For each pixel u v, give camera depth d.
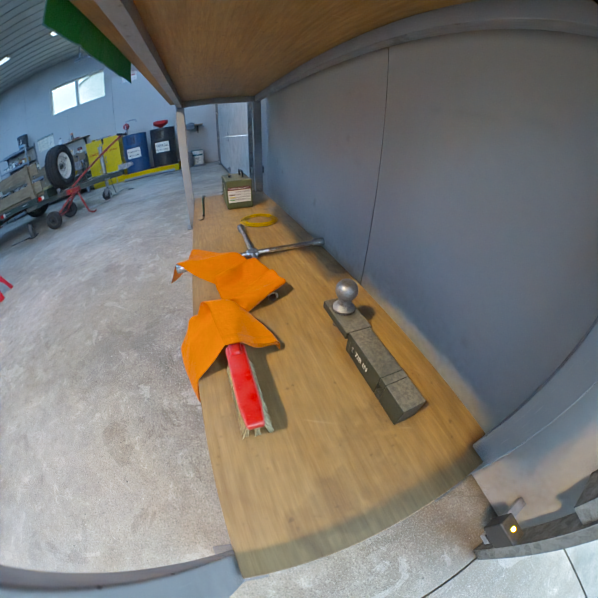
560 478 0.193
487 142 0.276
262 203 1.332
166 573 0.085
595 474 0.123
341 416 0.391
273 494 0.288
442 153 0.375
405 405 0.349
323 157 0.828
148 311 0.899
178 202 2.190
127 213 2.063
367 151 0.591
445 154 0.370
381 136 0.518
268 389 0.434
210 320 0.513
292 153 1.095
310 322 0.574
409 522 0.362
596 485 0.103
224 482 0.298
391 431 0.363
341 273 0.743
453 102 0.297
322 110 0.728
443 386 0.425
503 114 0.222
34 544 0.184
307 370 0.468
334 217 0.874
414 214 0.506
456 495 0.390
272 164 1.443
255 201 1.369
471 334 0.419
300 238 0.941
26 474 0.325
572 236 0.192
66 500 0.322
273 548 0.224
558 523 0.136
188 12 0.197
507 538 0.184
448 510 0.365
